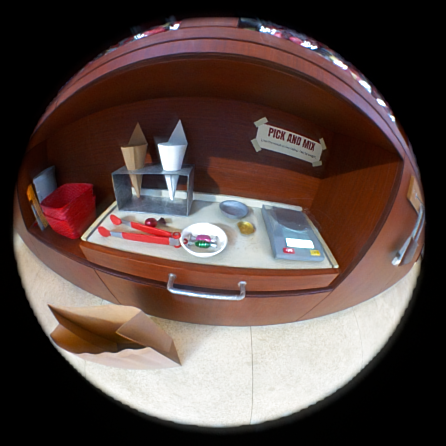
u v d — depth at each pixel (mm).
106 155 380
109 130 332
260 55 71
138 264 249
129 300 348
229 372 321
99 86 95
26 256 346
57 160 353
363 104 72
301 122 319
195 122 341
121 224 322
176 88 209
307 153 369
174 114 325
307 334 431
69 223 278
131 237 273
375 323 352
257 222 396
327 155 363
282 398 196
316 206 435
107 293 348
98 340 218
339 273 289
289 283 271
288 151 373
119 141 358
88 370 147
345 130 221
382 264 253
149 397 175
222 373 317
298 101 179
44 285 332
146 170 323
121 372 230
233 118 333
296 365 321
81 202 316
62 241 297
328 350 341
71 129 292
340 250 303
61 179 410
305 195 450
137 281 278
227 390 257
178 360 335
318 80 76
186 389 247
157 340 256
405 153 75
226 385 276
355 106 82
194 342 408
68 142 321
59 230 298
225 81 162
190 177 345
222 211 390
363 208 234
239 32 50
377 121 77
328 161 365
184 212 389
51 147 304
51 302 295
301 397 170
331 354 318
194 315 361
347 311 487
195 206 425
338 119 173
